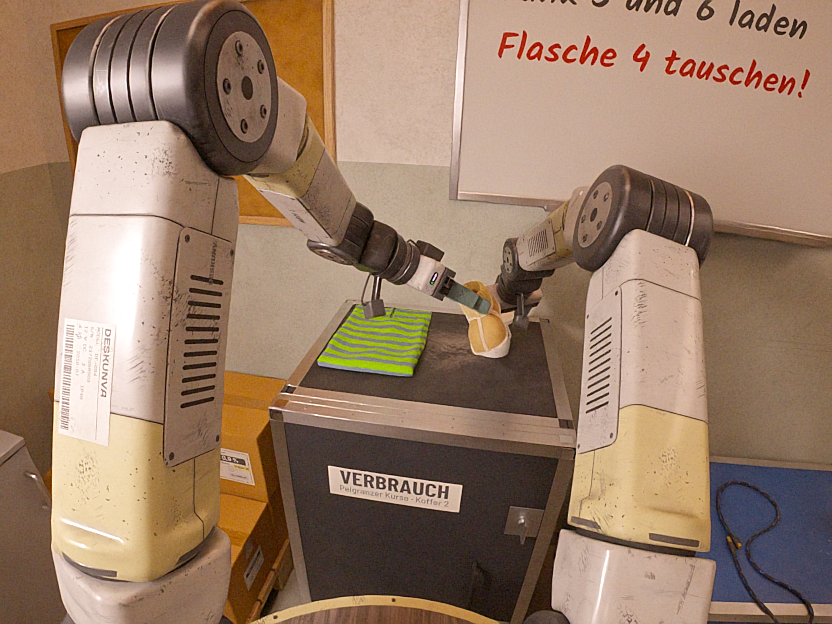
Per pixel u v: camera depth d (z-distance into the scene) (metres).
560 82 0.985
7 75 1.119
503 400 0.881
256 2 1.014
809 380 1.177
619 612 0.249
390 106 1.090
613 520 0.274
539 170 1.082
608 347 0.345
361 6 0.996
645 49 0.916
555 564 0.323
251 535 1.209
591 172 1.059
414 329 1.113
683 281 0.352
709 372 1.232
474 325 0.750
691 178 1.016
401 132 1.113
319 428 0.840
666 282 0.348
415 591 1.022
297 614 0.518
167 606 0.230
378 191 1.190
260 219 1.263
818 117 0.885
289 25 1.029
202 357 0.256
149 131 0.218
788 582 0.807
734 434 1.303
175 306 0.228
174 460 0.234
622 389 0.313
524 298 0.842
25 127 1.222
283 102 0.327
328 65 1.050
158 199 0.218
